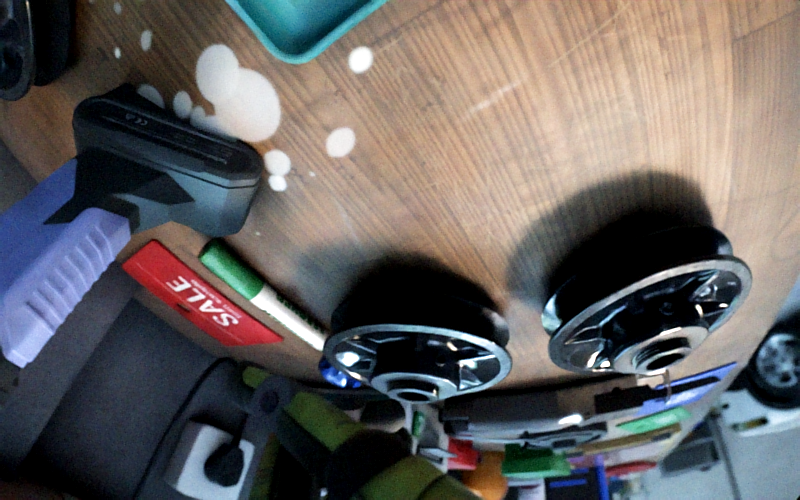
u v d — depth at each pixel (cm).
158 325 32.6
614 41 9.1
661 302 11.2
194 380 32.9
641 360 11.2
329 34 9.3
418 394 17.0
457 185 13.7
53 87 15.0
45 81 12.7
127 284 27.2
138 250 23.5
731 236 12.2
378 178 14.3
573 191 12.8
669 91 9.4
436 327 14.3
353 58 11.3
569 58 9.8
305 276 19.8
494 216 14.3
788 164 9.1
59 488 14.8
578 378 23.8
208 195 13.1
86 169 10.1
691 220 12.2
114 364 26.1
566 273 15.7
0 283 5.9
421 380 15.6
